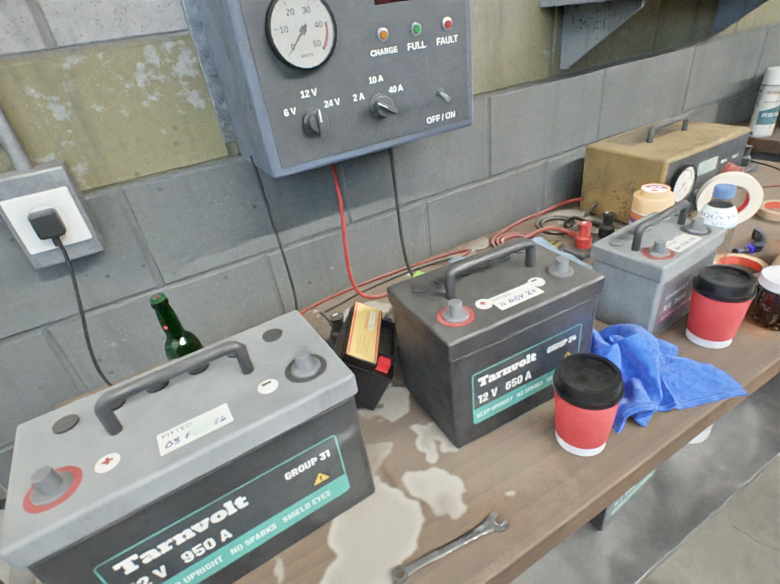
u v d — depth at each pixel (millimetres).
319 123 643
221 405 475
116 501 399
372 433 695
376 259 1086
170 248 840
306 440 498
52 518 384
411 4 668
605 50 1183
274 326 589
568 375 581
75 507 390
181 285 877
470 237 1212
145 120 739
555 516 551
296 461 502
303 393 476
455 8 704
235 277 926
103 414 442
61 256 708
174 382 517
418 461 642
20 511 394
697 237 770
